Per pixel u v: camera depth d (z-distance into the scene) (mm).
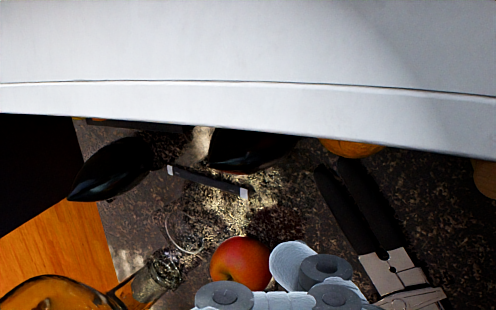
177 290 708
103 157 548
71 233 2514
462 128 187
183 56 269
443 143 197
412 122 202
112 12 285
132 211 679
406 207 398
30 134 1139
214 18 242
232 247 509
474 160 325
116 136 614
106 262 2428
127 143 563
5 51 383
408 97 197
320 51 213
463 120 185
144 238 694
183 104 289
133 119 327
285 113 245
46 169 1200
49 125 1170
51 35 335
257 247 508
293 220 494
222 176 529
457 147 193
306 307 178
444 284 409
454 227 376
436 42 176
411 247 415
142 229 685
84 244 2482
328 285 188
